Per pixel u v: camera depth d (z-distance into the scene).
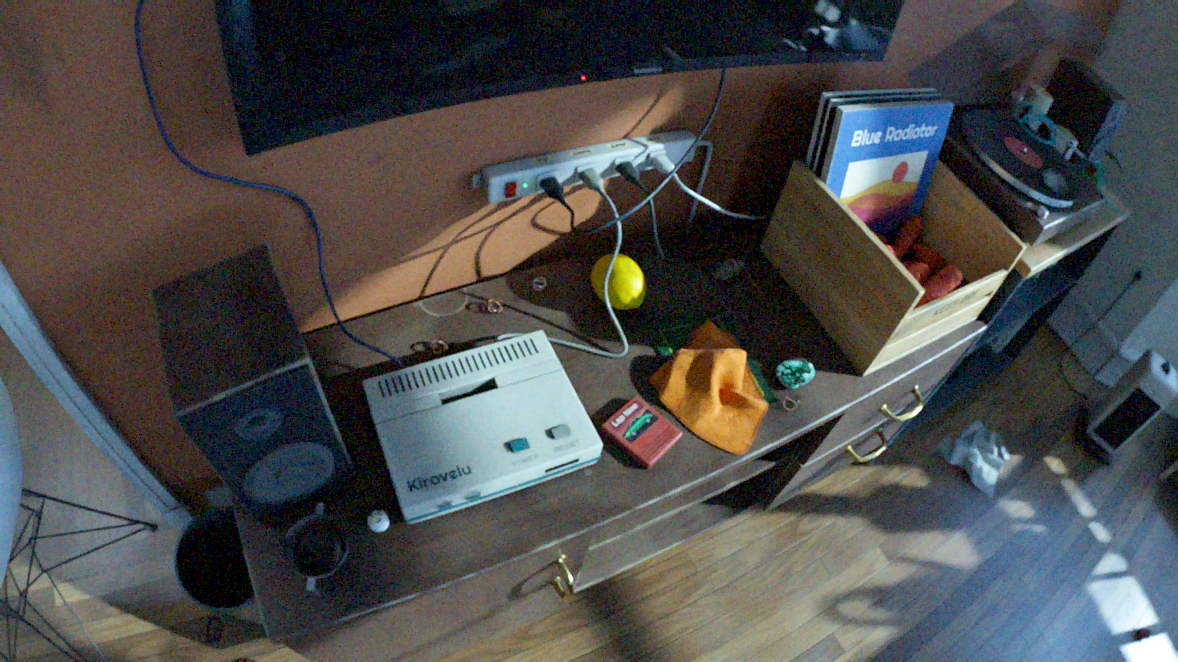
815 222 0.951
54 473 1.205
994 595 1.288
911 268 0.914
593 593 1.258
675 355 0.905
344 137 0.712
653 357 0.929
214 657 1.038
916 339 0.949
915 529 1.405
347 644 0.734
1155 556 1.348
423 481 0.708
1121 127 1.460
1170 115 1.260
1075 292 1.830
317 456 0.661
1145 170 1.423
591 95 0.839
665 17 0.700
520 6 0.611
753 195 1.189
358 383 0.845
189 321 0.574
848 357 0.965
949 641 1.211
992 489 1.491
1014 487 1.501
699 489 1.037
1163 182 1.367
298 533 0.677
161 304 0.583
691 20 0.719
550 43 0.664
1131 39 1.292
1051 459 1.572
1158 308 1.514
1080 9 1.199
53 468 1.213
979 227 0.989
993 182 0.983
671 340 0.948
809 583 1.304
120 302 0.697
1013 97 1.165
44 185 0.522
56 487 1.184
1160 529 1.413
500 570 0.740
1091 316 1.778
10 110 0.435
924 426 1.611
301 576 0.665
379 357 0.876
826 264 0.956
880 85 1.098
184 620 1.073
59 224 0.567
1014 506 1.460
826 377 0.939
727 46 0.776
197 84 0.559
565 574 0.799
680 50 0.751
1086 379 1.808
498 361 0.826
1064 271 1.420
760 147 1.087
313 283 0.859
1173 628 1.174
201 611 1.095
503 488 0.744
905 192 1.042
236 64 0.507
